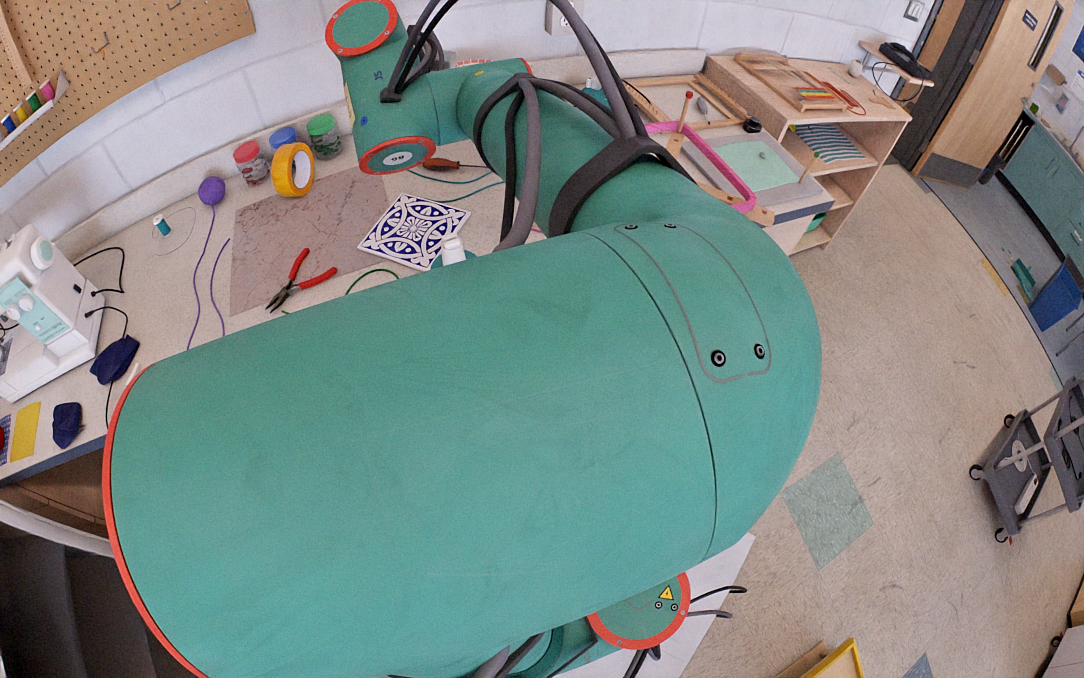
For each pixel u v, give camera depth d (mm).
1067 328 1699
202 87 688
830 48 1226
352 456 79
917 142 2145
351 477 78
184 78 645
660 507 89
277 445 78
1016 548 1043
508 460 83
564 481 84
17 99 372
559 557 85
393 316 98
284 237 765
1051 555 972
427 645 84
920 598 1026
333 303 110
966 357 1552
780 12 1048
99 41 437
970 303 1736
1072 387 937
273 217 794
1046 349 1610
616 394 89
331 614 74
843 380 1477
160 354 629
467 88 369
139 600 63
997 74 1418
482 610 83
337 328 97
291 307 687
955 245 1974
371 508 77
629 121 192
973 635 893
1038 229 2335
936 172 2237
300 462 77
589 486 85
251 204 816
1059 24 852
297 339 95
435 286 107
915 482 1257
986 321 1680
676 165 196
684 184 180
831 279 1733
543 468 84
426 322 96
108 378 585
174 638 65
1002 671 753
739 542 631
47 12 298
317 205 809
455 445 82
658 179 182
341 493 77
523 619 89
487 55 943
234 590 69
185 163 802
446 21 830
